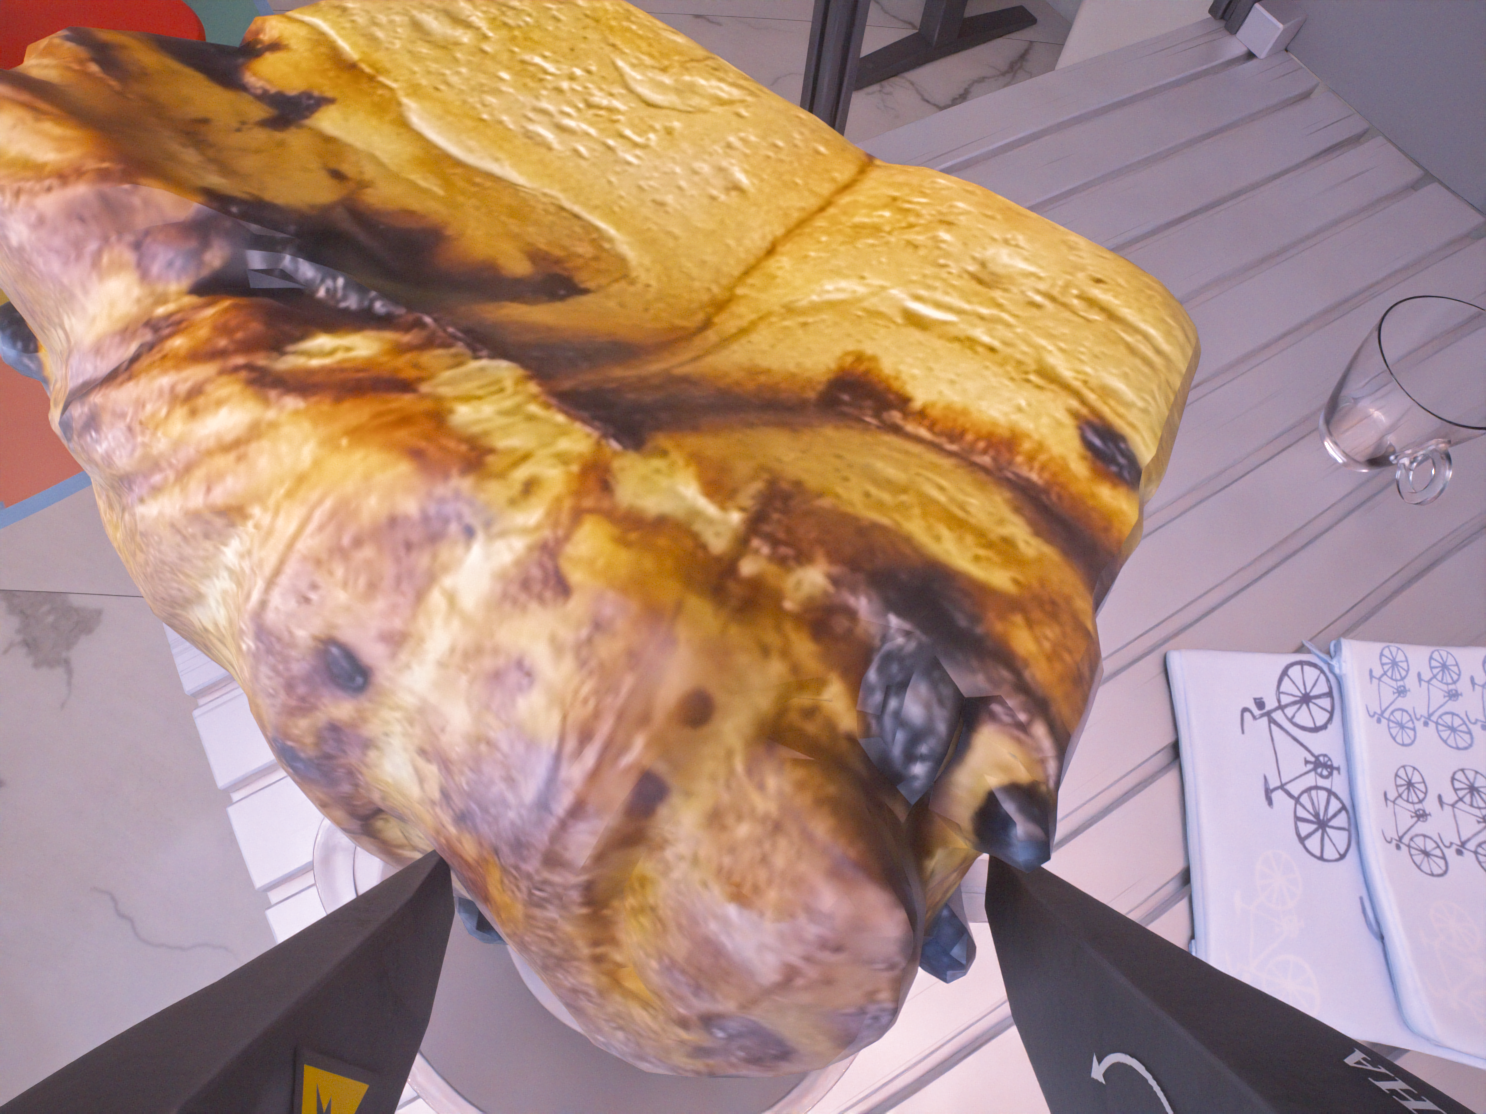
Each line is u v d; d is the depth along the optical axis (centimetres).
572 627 9.2
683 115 16.4
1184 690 43.4
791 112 16.9
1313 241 58.5
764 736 8.9
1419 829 40.9
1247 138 60.4
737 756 8.8
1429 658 43.8
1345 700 43.1
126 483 10.9
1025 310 13.8
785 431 11.5
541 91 16.1
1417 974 38.1
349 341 10.9
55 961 101.4
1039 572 10.3
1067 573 10.5
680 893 9.0
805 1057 9.4
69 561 120.7
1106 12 127.2
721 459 10.6
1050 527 11.1
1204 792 41.3
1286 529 48.4
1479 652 44.2
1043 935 10.0
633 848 9.1
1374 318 54.7
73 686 114.0
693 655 8.8
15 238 11.4
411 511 9.6
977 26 166.6
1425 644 46.1
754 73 163.2
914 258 14.6
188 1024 7.5
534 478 9.9
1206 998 7.8
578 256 13.8
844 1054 9.3
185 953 102.4
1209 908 39.3
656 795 8.8
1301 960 38.5
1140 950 8.8
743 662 8.9
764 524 9.9
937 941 11.5
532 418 10.5
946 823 9.8
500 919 10.3
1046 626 9.8
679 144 15.9
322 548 9.7
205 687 42.4
